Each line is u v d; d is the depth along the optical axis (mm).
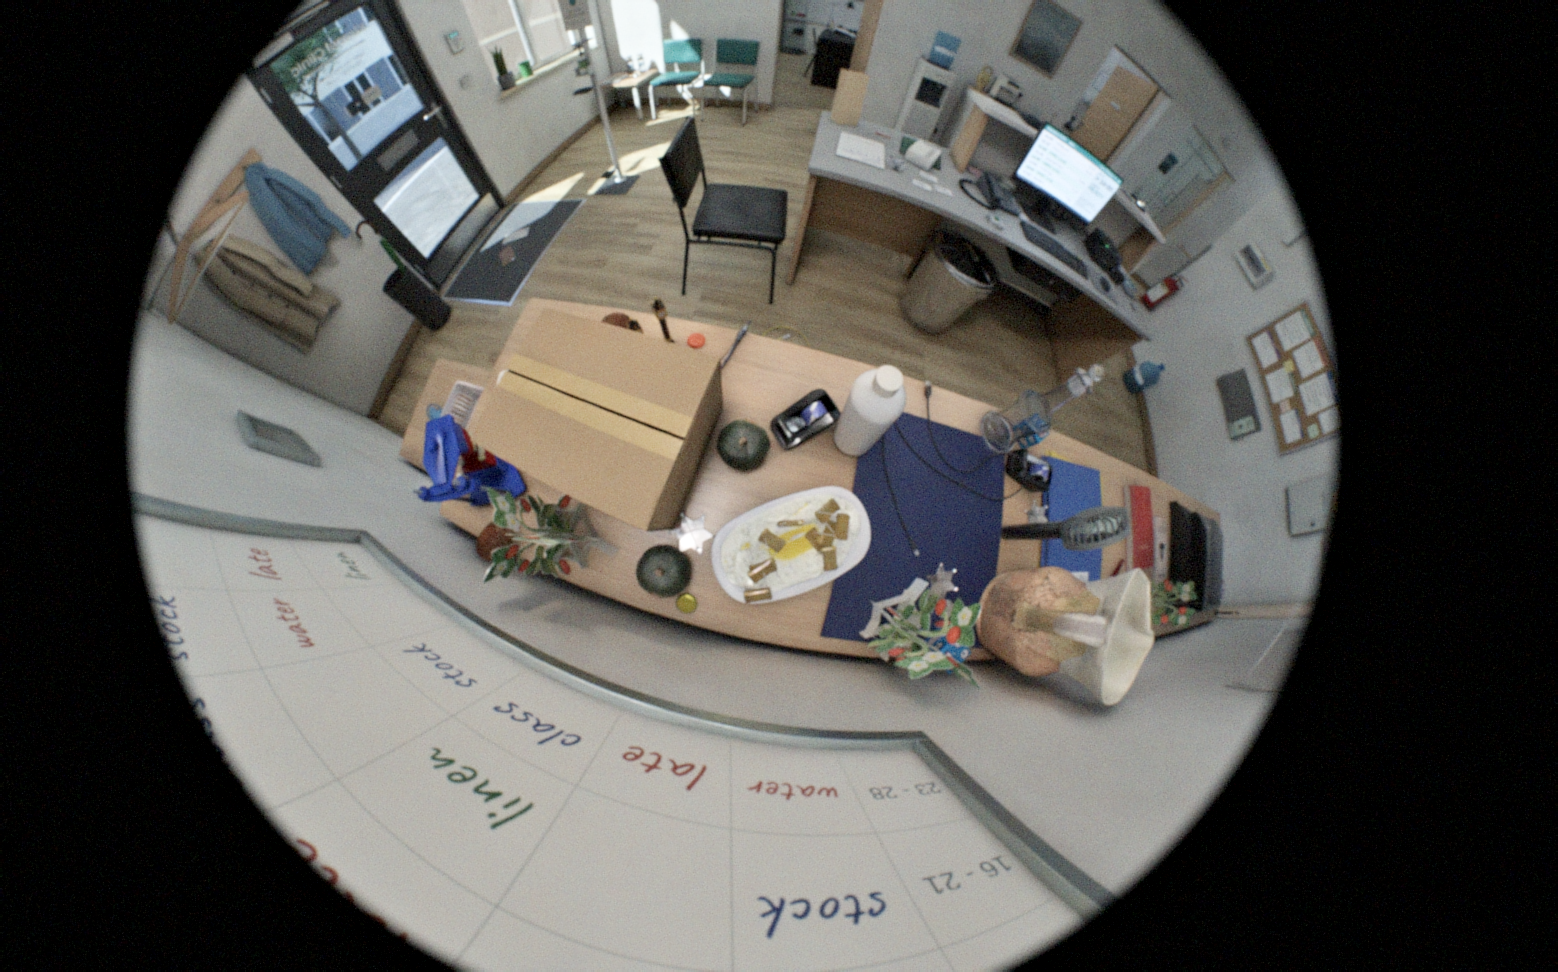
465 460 399
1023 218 952
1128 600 202
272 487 148
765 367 508
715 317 1592
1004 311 1696
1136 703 129
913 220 1342
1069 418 1471
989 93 1383
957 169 1045
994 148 952
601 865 51
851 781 130
